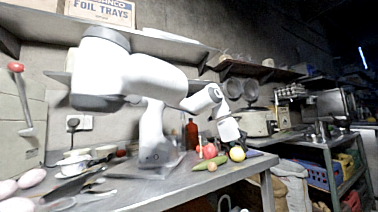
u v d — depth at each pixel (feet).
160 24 3.495
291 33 7.082
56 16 1.811
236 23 4.985
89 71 0.780
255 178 3.284
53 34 2.161
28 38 2.203
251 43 5.235
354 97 5.161
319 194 3.570
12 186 1.120
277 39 6.259
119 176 1.478
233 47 4.696
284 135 3.000
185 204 1.809
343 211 2.868
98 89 0.797
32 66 2.233
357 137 4.029
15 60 2.146
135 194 1.108
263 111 2.800
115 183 1.333
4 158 1.343
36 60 2.268
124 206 0.958
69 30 2.101
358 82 7.404
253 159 1.755
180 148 2.697
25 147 1.601
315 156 3.729
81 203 1.024
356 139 4.271
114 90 0.845
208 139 3.197
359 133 3.940
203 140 3.423
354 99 5.118
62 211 0.938
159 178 1.354
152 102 1.798
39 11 1.730
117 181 1.376
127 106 2.829
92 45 0.804
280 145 5.091
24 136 1.590
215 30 4.411
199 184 1.230
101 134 2.543
